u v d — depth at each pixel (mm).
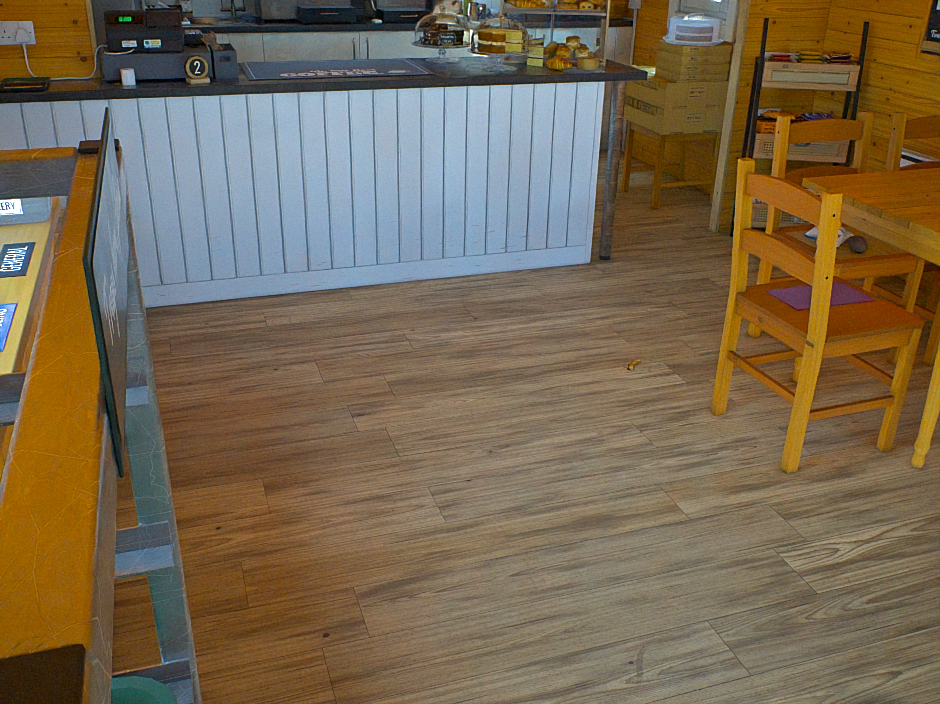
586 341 3615
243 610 2179
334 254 4006
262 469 2735
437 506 2581
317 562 2347
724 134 4720
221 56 3705
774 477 2751
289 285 3994
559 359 3462
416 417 3038
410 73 3887
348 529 2476
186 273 3841
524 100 3993
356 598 2226
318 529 2473
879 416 3107
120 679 680
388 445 2874
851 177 3077
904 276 4312
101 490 226
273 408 3074
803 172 3456
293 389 3200
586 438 2937
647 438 2944
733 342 2980
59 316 318
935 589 2297
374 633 2118
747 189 2735
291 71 3874
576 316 3841
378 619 2161
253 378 3270
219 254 3842
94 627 183
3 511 214
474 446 2879
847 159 4410
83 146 535
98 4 4499
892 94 4260
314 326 3694
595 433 2967
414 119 3871
